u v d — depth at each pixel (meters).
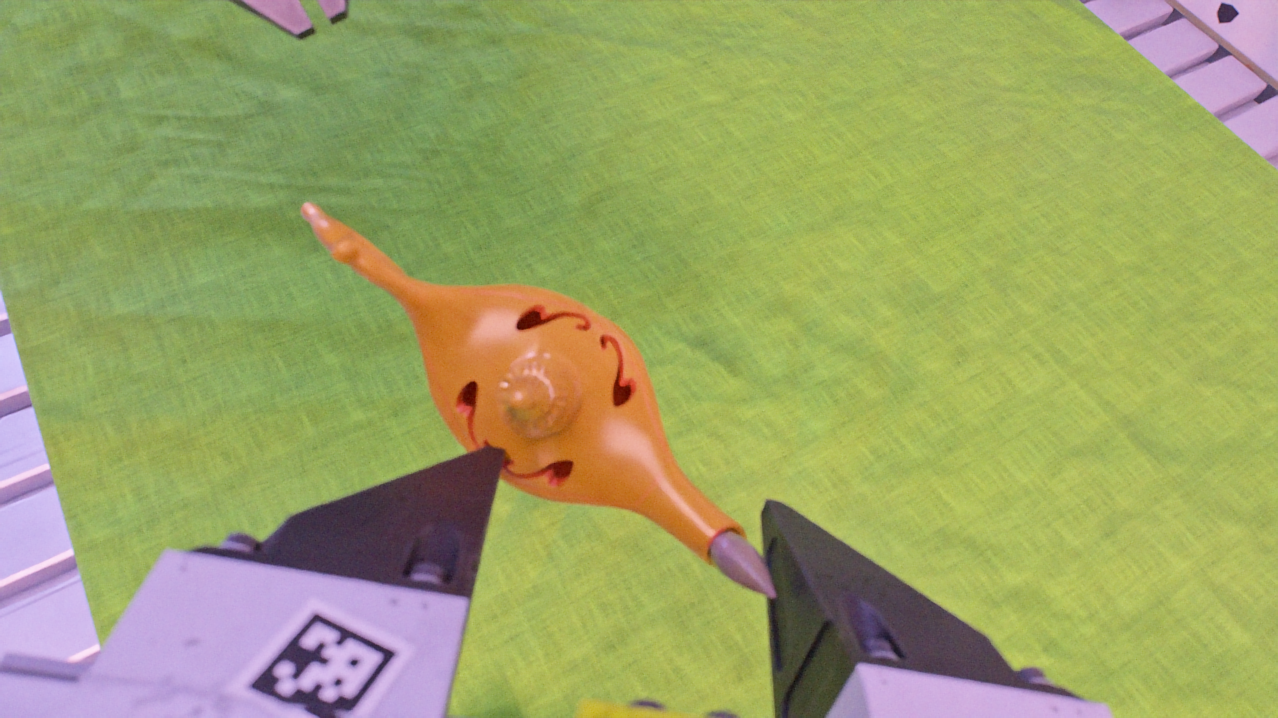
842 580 0.162
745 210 0.403
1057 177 0.436
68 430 0.314
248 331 0.343
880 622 0.150
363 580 0.124
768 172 0.417
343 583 0.120
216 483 0.310
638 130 0.422
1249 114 0.479
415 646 0.115
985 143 0.443
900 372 0.365
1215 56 1.157
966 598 0.317
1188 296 0.404
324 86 0.416
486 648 0.291
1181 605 0.324
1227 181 0.447
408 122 0.409
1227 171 0.451
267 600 0.115
